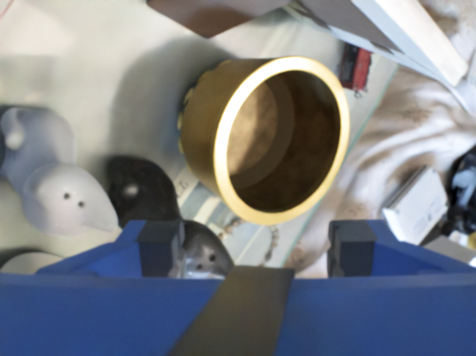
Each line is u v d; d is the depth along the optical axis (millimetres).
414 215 938
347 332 51
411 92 934
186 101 277
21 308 56
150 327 53
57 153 194
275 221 277
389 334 50
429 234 1120
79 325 53
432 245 1127
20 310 56
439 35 191
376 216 944
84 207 159
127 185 242
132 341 50
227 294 54
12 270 233
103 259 90
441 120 932
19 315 54
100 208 160
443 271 80
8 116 209
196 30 269
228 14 238
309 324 53
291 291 61
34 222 156
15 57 223
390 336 50
